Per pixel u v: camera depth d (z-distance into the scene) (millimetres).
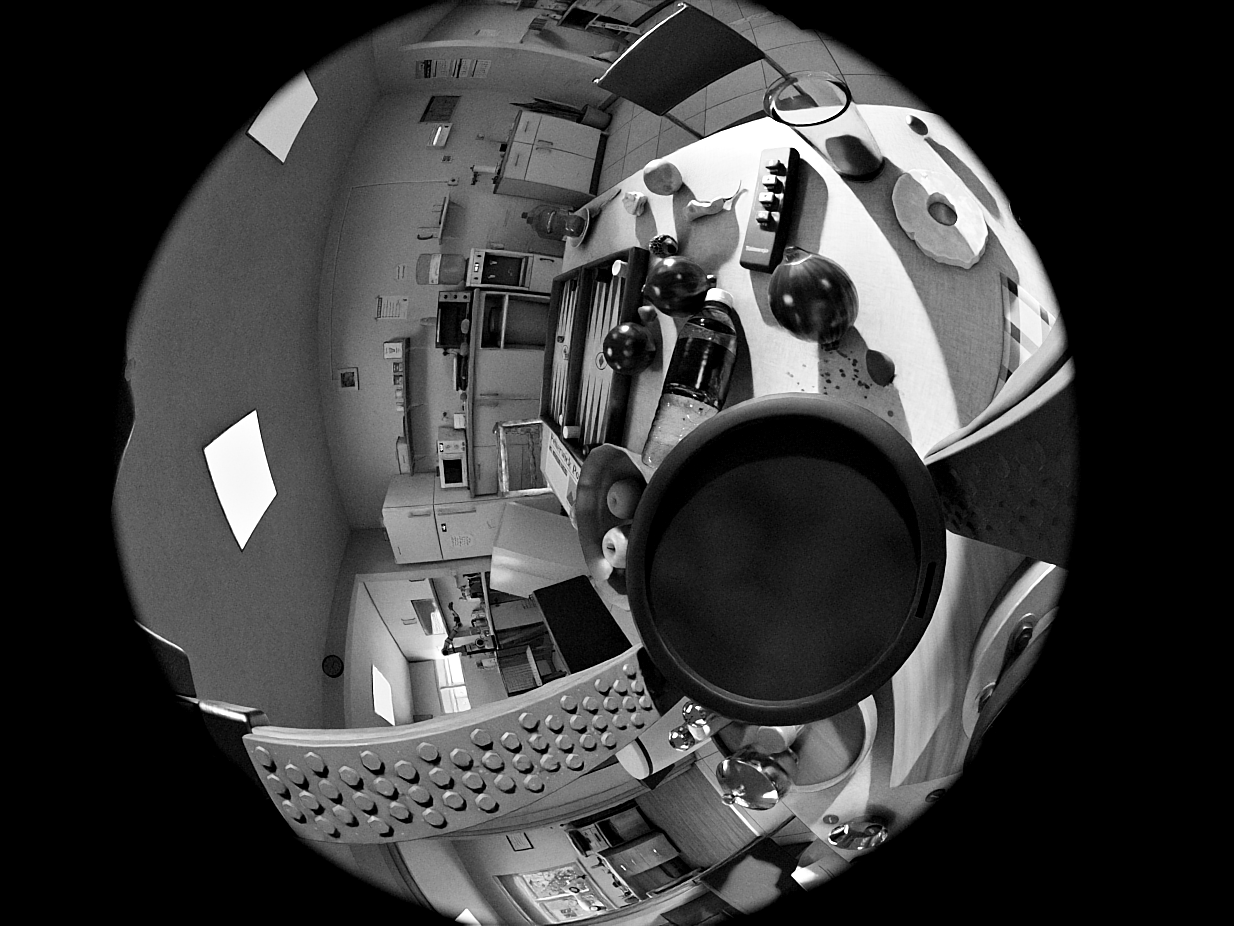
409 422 2427
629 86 313
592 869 934
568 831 1403
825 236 165
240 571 693
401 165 1363
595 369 571
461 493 2550
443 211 1659
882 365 139
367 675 1913
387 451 2529
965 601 72
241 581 678
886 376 140
